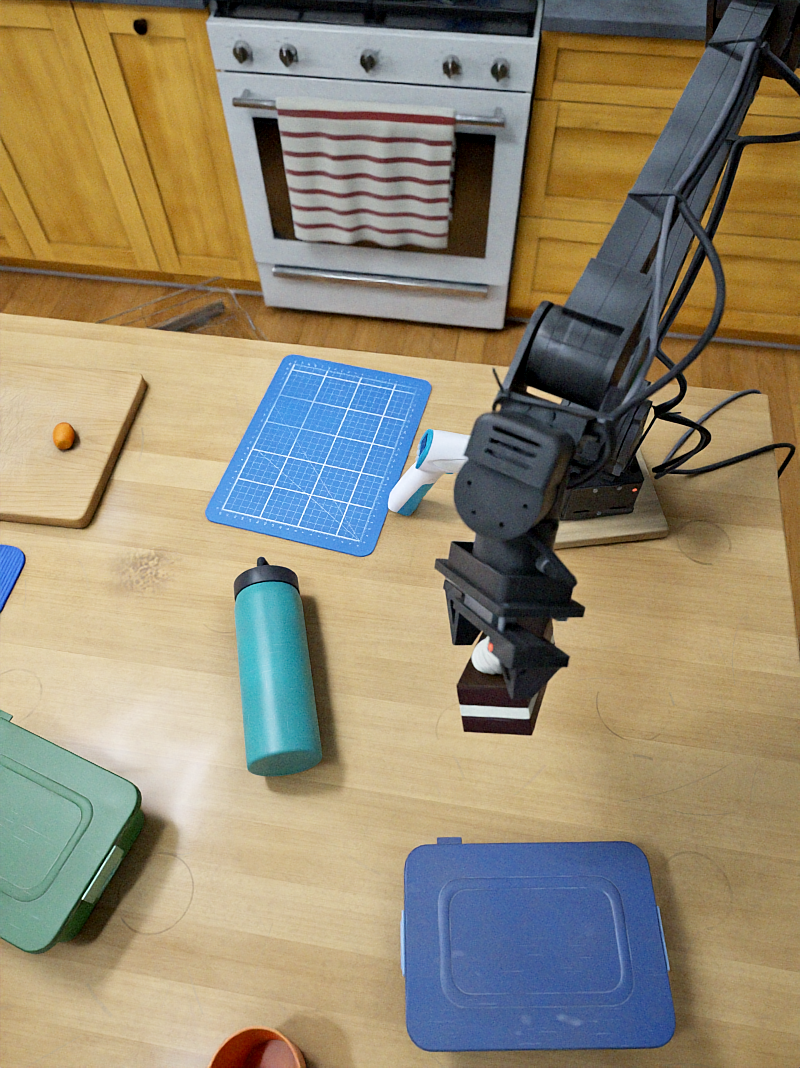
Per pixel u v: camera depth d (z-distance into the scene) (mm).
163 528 955
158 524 958
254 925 713
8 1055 662
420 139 1838
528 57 1718
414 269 2235
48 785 710
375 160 1891
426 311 2370
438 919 646
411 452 1015
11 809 700
